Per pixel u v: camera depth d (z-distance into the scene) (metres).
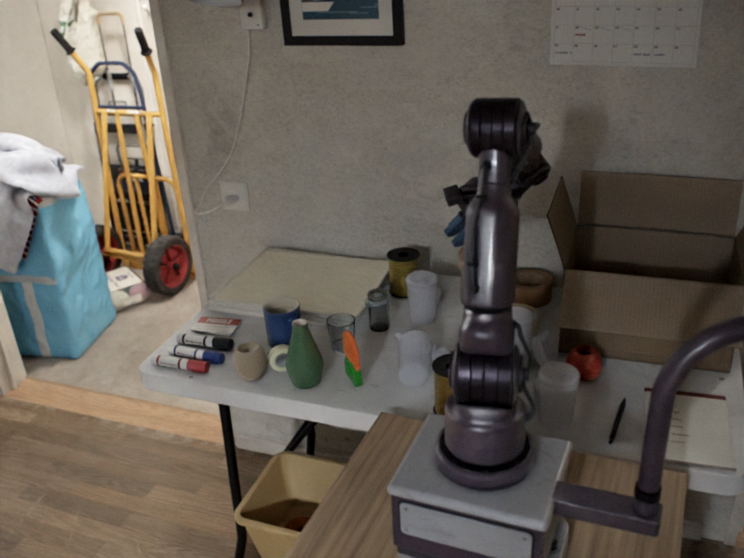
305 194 2.028
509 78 1.699
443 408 1.418
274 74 1.902
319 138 1.938
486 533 0.952
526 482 0.973
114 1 3.595
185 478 2.433
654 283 1.455
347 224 2.024
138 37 3.121
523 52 1.662
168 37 1.962
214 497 2.346
